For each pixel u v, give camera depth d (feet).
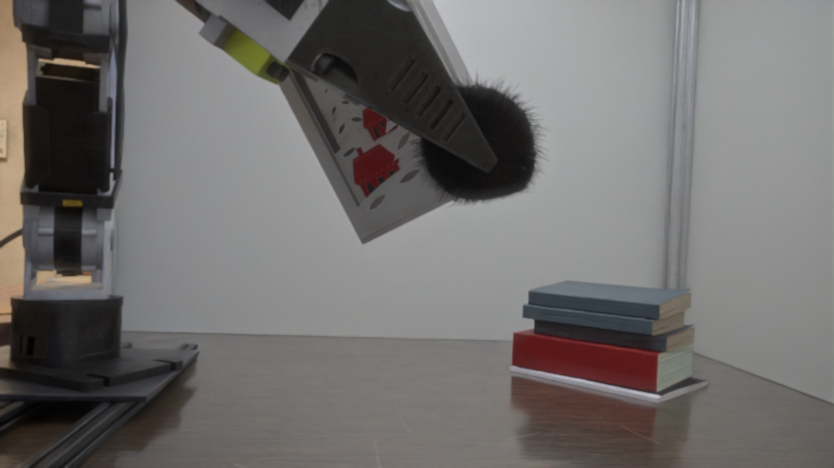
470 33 3.808
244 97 3.691
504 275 3.861
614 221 3.918
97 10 1.863
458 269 3.833
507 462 1.851
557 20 3.856
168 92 3.650
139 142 3.641
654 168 3.935
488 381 2.824
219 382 2.613
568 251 3.895
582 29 3.872
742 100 3.383
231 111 3.686
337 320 3.771
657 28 3.916
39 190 2.125
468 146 0.683
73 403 2.243
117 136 2.213
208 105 3.673
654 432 2.191
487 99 0.753
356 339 3.711
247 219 3.708
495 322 3.862
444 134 0.671
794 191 2.962
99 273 3.560
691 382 2.859
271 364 2.977
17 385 2.106
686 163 3.851
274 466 1.747
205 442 1.910
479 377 2.892
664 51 3.924
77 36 1.849
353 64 0.605
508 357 3.373
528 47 3.843
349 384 2.669
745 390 2.858
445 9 3.790
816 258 2.807
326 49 0.591
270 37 0.580
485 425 2.190
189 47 3.656
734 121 3.446
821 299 2.768
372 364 3.068
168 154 3.658
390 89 0.628
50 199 2.129
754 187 3.254
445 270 3.826
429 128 0.659
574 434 2.133
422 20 1.230
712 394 2.759
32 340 2.397
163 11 3.637
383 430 2.091
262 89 3.700
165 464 1.729
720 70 3.596
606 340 2.835
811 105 2.875
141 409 2.207
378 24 0.598
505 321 3.868
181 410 2.215
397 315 3.804
